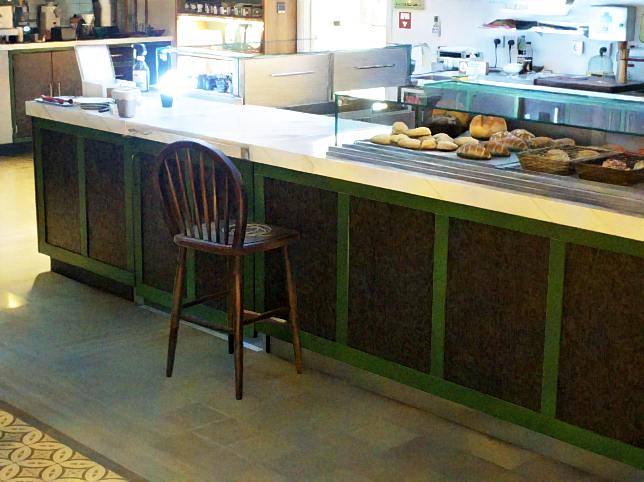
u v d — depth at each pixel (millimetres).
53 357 5095
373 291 4587
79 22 10469
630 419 3814
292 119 5655
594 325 3859
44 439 4249
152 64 10793
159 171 4658
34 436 4274
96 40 10311
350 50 6699
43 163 6257
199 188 5300
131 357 5103
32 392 4695
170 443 4224
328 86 6627
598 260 3808
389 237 4478
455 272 4263
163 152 4598
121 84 6205
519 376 4122
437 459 4110
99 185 5894
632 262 3716
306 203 4790
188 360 5072
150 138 5456
